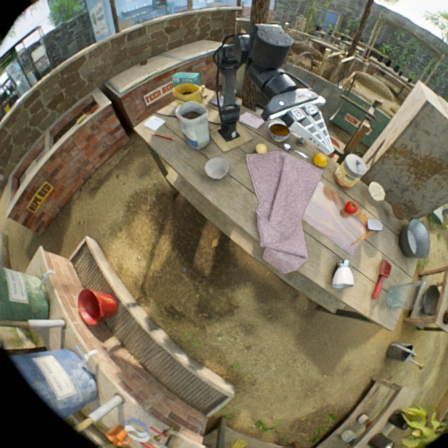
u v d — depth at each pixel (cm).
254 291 123.0
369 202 76.4
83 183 140.5
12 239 72.3
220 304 115.0
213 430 45.9
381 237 68.3
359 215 72.2
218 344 98.7
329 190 76.4
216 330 104.3
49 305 42.1
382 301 54.2
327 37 288.2
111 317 79.3
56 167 98.3
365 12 130.7
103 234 121.6
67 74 92.0
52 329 34.3
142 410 29.6
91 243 103.7
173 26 169.6
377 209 75.1
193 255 129.9
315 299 97.3
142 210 140.6
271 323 111.9
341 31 451.2
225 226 114.2
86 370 29.5
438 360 77.4
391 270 61.0
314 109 29.0
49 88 79.0
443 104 51.2
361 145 216.9
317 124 29.4
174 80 79.1
